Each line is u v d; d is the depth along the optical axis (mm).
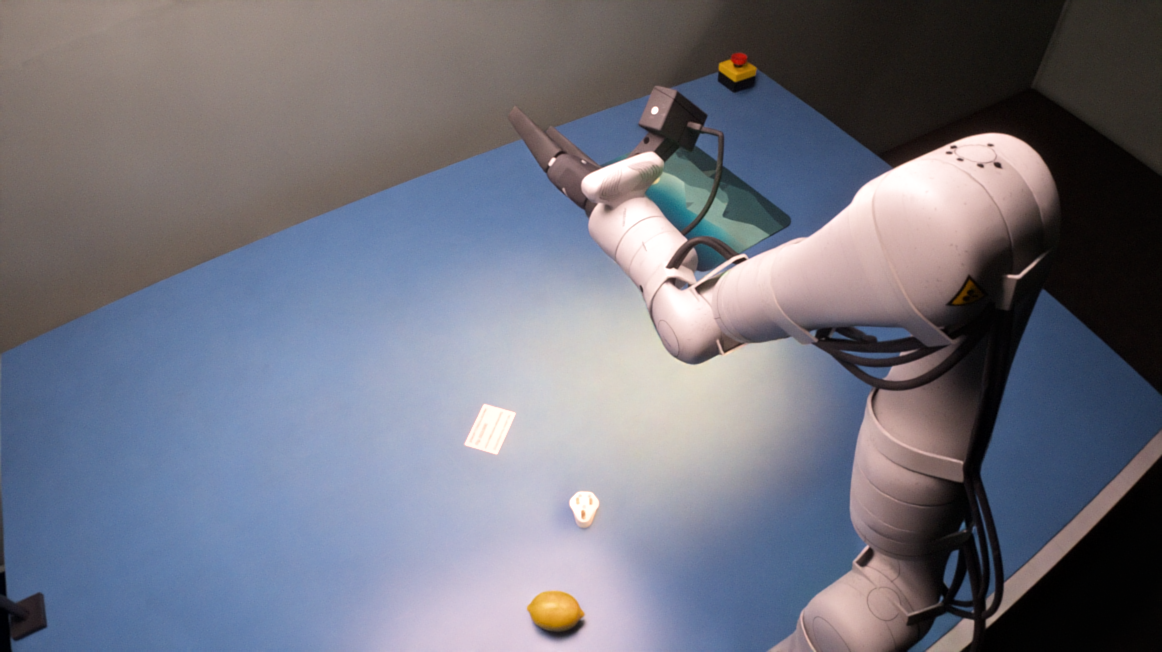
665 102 708
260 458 1099
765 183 1488
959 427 430
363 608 943
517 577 968
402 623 929
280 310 1301
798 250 448
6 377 1218
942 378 433
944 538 483
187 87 1226
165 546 1001
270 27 1237
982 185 329
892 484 462
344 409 1155
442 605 944
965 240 318
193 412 1158
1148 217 2457
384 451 1103
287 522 1027
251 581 967
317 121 1425
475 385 1179
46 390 1196
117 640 905
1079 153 2717
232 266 1383
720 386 1161
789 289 467
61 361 1239
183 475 1080
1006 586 922
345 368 1209
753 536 994
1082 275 2263
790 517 1009
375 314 1286
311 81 1357
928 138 2771
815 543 982
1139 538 1646
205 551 997
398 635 918
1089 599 1558
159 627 920
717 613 925
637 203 723
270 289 1337
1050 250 345
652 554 983
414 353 1226
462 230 1421
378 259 1378
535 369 1196
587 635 914
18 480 1073
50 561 980
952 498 453
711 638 904
